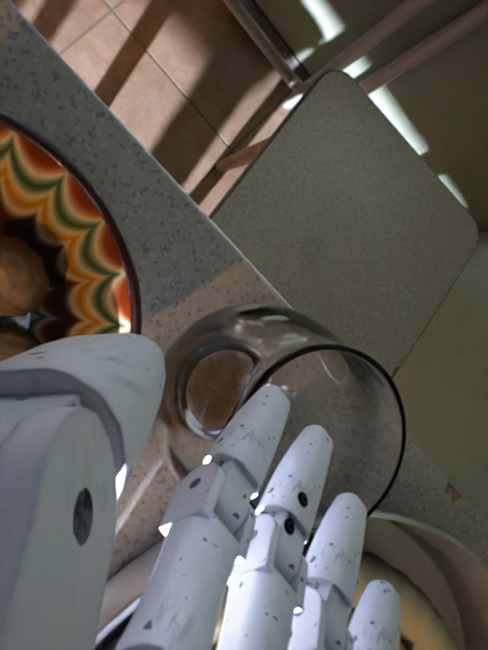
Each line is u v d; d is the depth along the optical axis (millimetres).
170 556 88
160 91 988
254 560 106
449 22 753
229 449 111
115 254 187
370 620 126
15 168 186
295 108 610
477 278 947
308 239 624
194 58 1010
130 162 247
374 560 287
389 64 821
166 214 255
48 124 232
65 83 234
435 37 724
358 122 642
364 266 658
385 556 316
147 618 77
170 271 257
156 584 83
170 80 995
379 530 313
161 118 992
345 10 863
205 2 1012
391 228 670
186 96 1009
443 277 708
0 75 224
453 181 998
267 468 116
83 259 202
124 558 257
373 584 137
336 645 112
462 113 861
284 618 99
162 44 985
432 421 761
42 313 223
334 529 131
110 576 255
